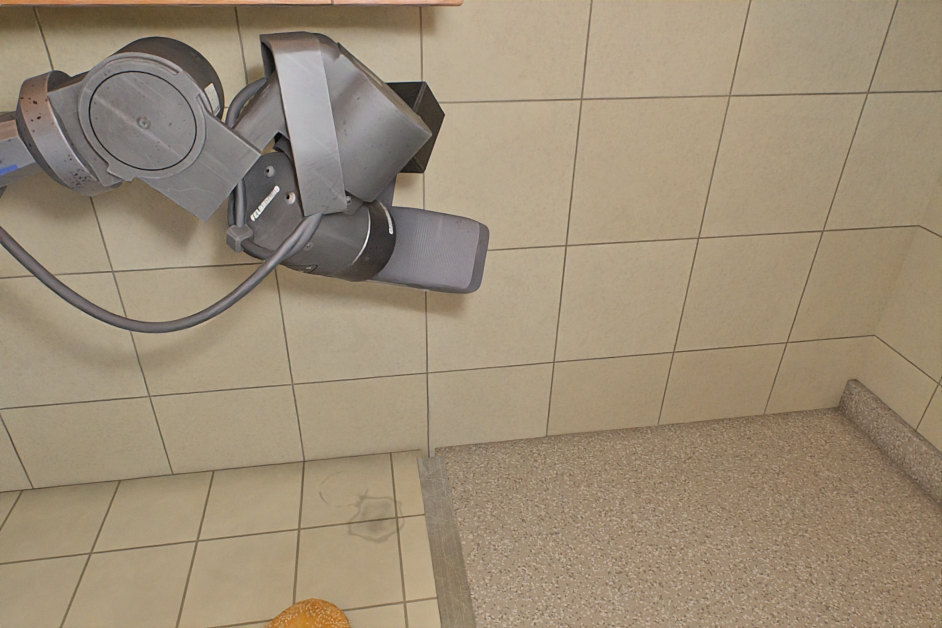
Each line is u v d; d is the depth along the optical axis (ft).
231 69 1.890
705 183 2.333
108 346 2.279
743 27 2.069
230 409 2.499
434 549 2.300
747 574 2.231
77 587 2.153
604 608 2.111
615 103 2.128
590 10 1.968
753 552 2.312
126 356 2.310
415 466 2.663
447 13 1.907
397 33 1.913
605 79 2.083
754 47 2.108
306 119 0.953
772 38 2.103
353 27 1.886
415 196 2.180
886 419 2.744
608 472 2.648
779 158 2.330
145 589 2.150
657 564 2.262
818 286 2.660
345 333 2.409
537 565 2.252
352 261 1.182
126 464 2.552
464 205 2.225
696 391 2.851
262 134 0.981
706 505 2.501
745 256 2.525
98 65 0.889
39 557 2.253
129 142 0.924
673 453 2.750
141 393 2.398
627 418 2.866
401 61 1.955
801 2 2.059
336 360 2.463
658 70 2.096
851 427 2.913
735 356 2.783
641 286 2.517
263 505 2.471
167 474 2.610
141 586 2.159
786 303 2.679
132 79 0.884
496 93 2.049
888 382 2.793
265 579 2.189
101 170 0.958
